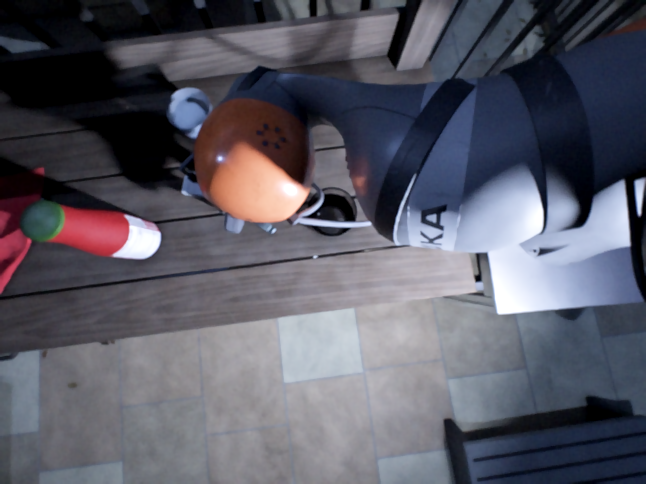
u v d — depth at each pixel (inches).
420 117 7.23
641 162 6.14
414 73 23.97
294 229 22.16
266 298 21.43
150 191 22.67
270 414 53.05
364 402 53.24
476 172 6.74
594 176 6.34
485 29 27.86
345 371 54.04
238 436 52.54
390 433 52.47
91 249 16.79
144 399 53.54
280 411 53.11
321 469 51.69
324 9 65.08
